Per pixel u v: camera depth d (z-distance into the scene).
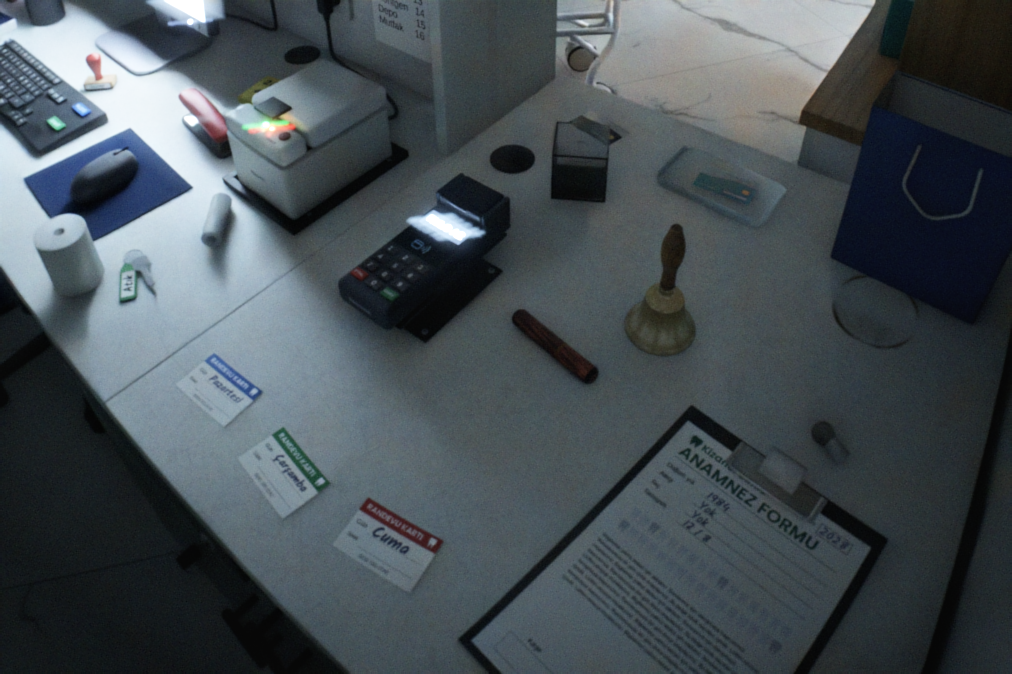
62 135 1.096
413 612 0.549
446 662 0.515
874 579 0.564
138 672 1.007
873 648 0.513
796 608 0.543
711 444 0.688
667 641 0.525
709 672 0.502
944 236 0.797
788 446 0.688
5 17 1.436
